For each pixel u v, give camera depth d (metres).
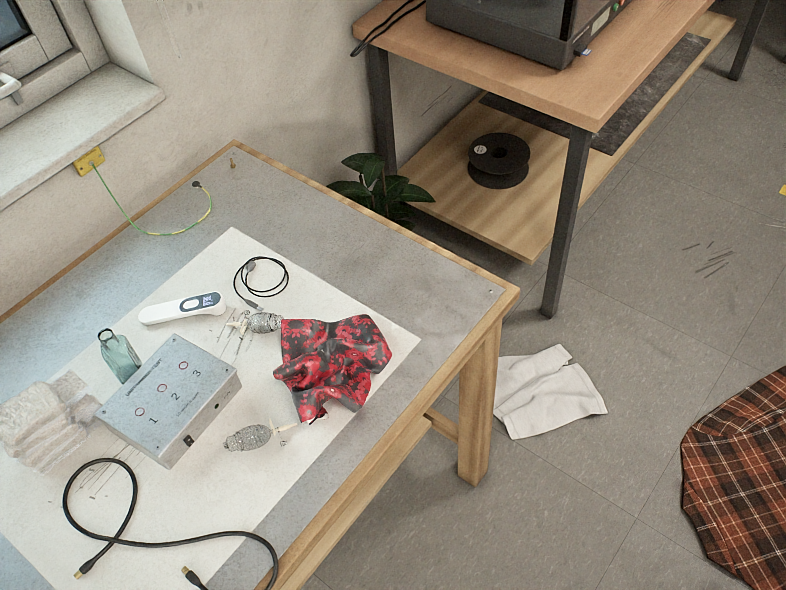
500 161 2.261
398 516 1.876
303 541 1.046
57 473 1.135
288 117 1.846
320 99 1.916
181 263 1.393
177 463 1.132
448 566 1.790
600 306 2.249
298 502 1.080
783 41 3.024
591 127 1.602
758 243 2.365
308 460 1.120
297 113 1.867
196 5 1.459
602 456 1.943
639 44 1.734
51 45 1.426
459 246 2.440
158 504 1.092
